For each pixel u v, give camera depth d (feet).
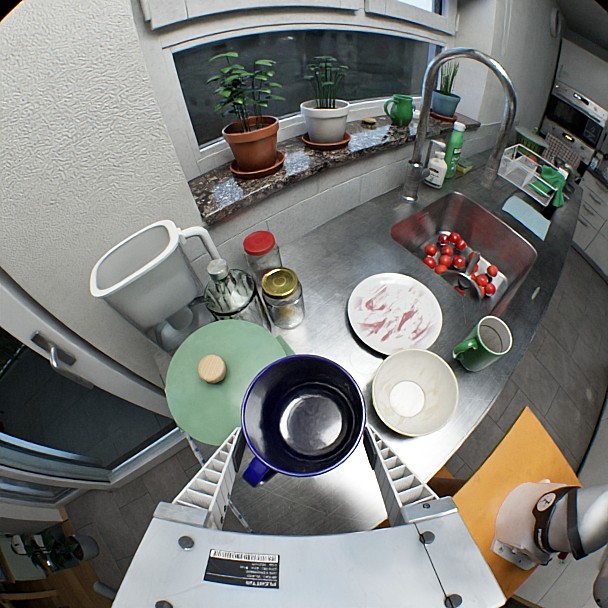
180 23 0.784
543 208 2.477
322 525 1.116
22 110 0.366
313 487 1.239
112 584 2.150
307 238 2.205
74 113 0.597
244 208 1.671
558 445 3.248
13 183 0.555
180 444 3.747
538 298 1.746
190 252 1.631
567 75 2.427
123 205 1.122
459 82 2.327
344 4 1.078
